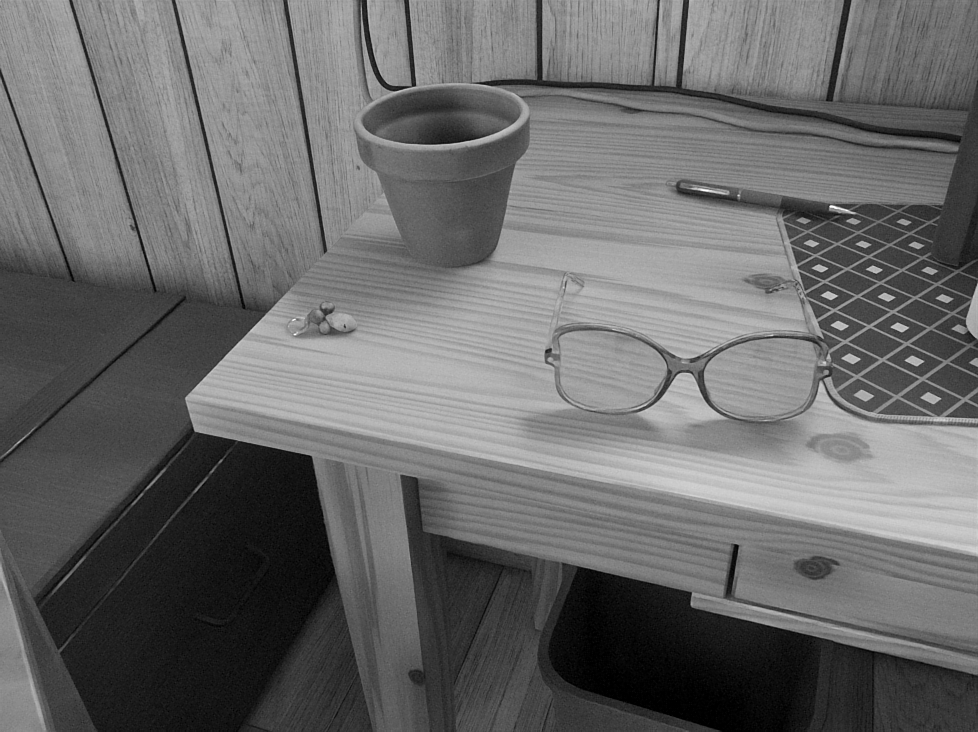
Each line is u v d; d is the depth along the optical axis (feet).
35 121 4.001
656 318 1.902
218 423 1.751
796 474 1.513
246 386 1.763
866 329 1.828
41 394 3.351
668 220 2.250
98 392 3.370
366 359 1.821
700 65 2.974
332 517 2.014
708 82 2.995
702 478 1.513
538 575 4.068
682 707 3.591
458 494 1.941
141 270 4.307
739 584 1.827
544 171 2.507
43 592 2.653
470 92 2.122
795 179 2.408
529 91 2.959
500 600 4.439
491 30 3.127
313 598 4.380
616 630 3.487
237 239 4.012
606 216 2.280
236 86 3.576
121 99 3.788
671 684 3.549
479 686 4.059
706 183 2.328
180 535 3.254
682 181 2.350
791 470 1.521
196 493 3.306
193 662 3.469
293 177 3.731
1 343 3.656
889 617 1.750
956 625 1.709
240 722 3.893
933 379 1.691
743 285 1.994
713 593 1.864
